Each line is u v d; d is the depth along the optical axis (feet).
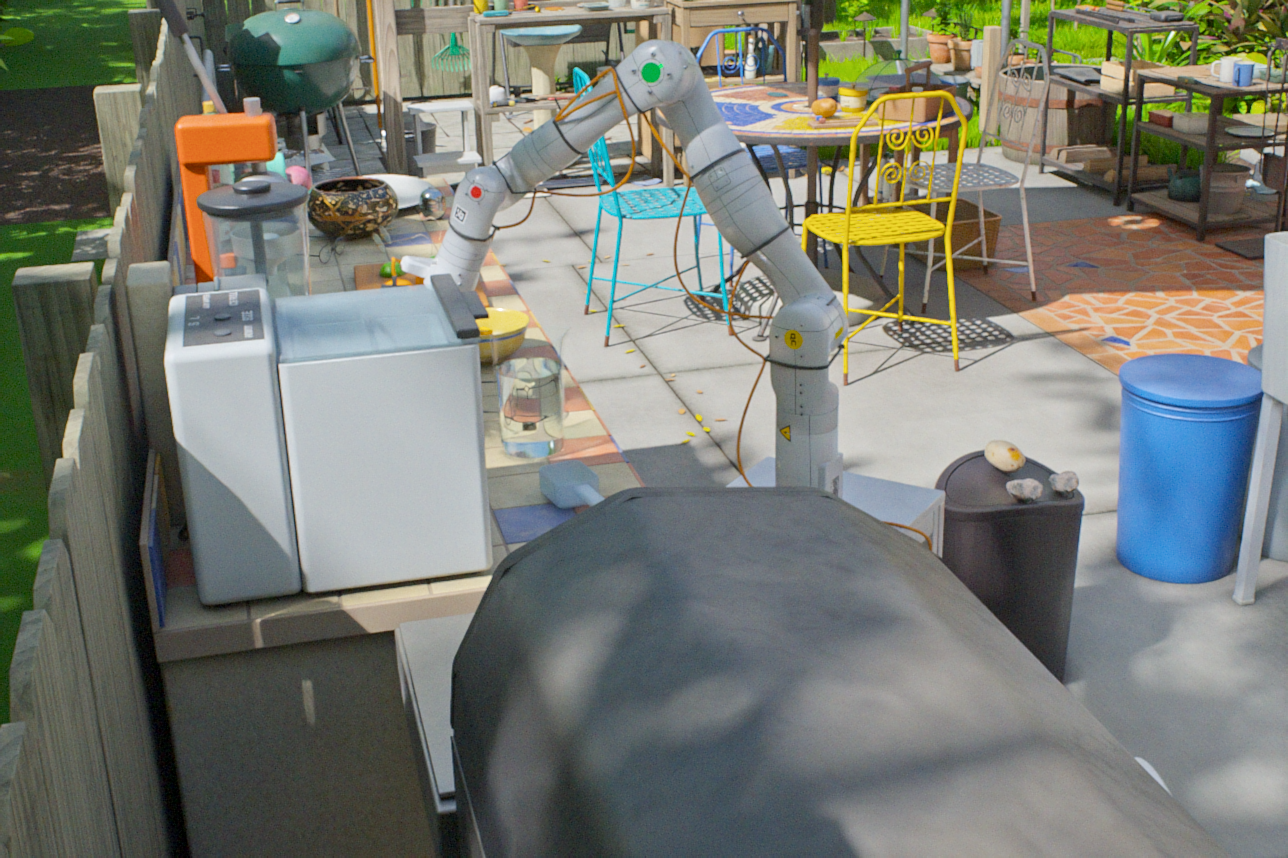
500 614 4.403
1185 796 9.685
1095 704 10.692
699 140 7.458
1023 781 3.264
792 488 4.708
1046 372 16.884
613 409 16.183
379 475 5.849
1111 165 24.443
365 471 5.831
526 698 4.010
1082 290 19.643
